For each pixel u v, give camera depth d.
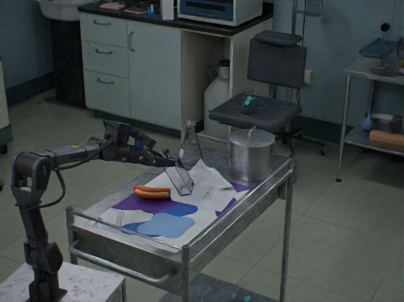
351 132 4.370
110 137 2.036
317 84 4.841
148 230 2.170
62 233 3.784
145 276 2.017
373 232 3.825
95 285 1.991
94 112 5.314
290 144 4.607
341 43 4.641
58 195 4.177
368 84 4.647
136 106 4.970
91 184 4.311
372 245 3.704
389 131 4.390
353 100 4.745
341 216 3.981
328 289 3.344
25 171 1.742
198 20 4.529
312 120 4.954
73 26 5.233
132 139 4.944
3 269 3.469
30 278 2.019
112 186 4.289
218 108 4.159
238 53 4.490
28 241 1.869
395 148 4.154
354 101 4.744
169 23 4.551
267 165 2.476
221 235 2.162
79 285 1.991
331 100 4.830
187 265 2.005
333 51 4.691
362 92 4.690
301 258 3.585
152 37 4.676
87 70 5.088
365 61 4.205
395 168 4.558
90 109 5.468
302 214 4.000
